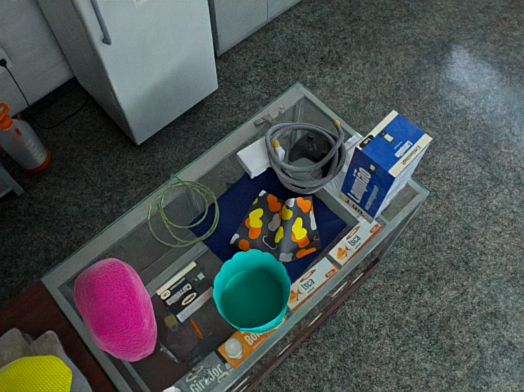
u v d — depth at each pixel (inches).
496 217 90.46
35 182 95.19
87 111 102.82
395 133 44.07
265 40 111.20
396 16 114.28
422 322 81.88
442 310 82.74
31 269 87.06
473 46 109.82
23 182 95.23
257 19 108.37
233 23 103.20
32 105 100.16
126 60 77.10
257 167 53.12
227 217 52.13
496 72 106.30
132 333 41.67
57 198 93.52
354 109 102.09
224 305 47.75
